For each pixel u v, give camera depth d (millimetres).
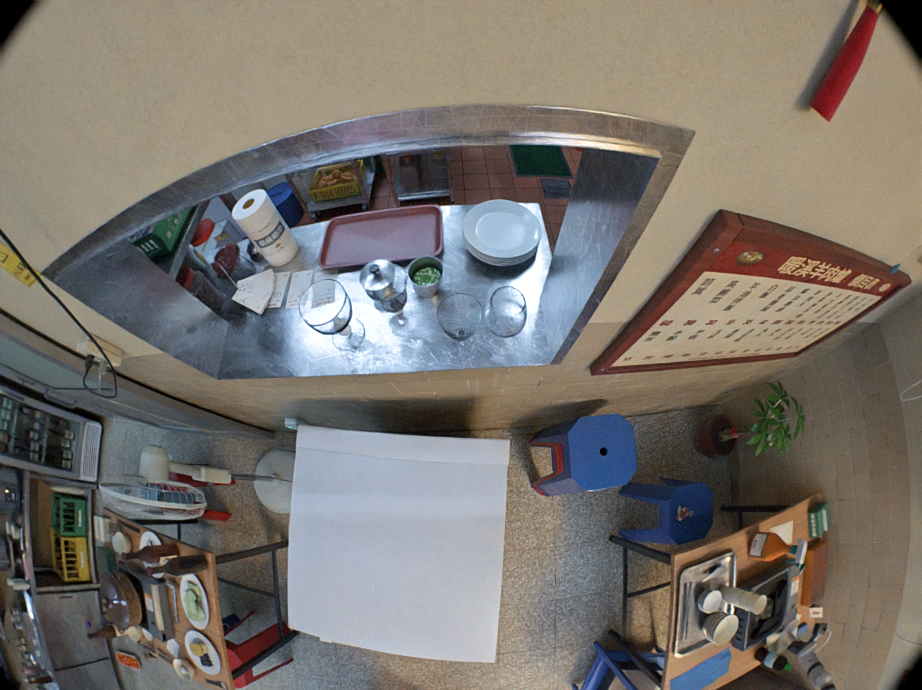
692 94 160
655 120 194
